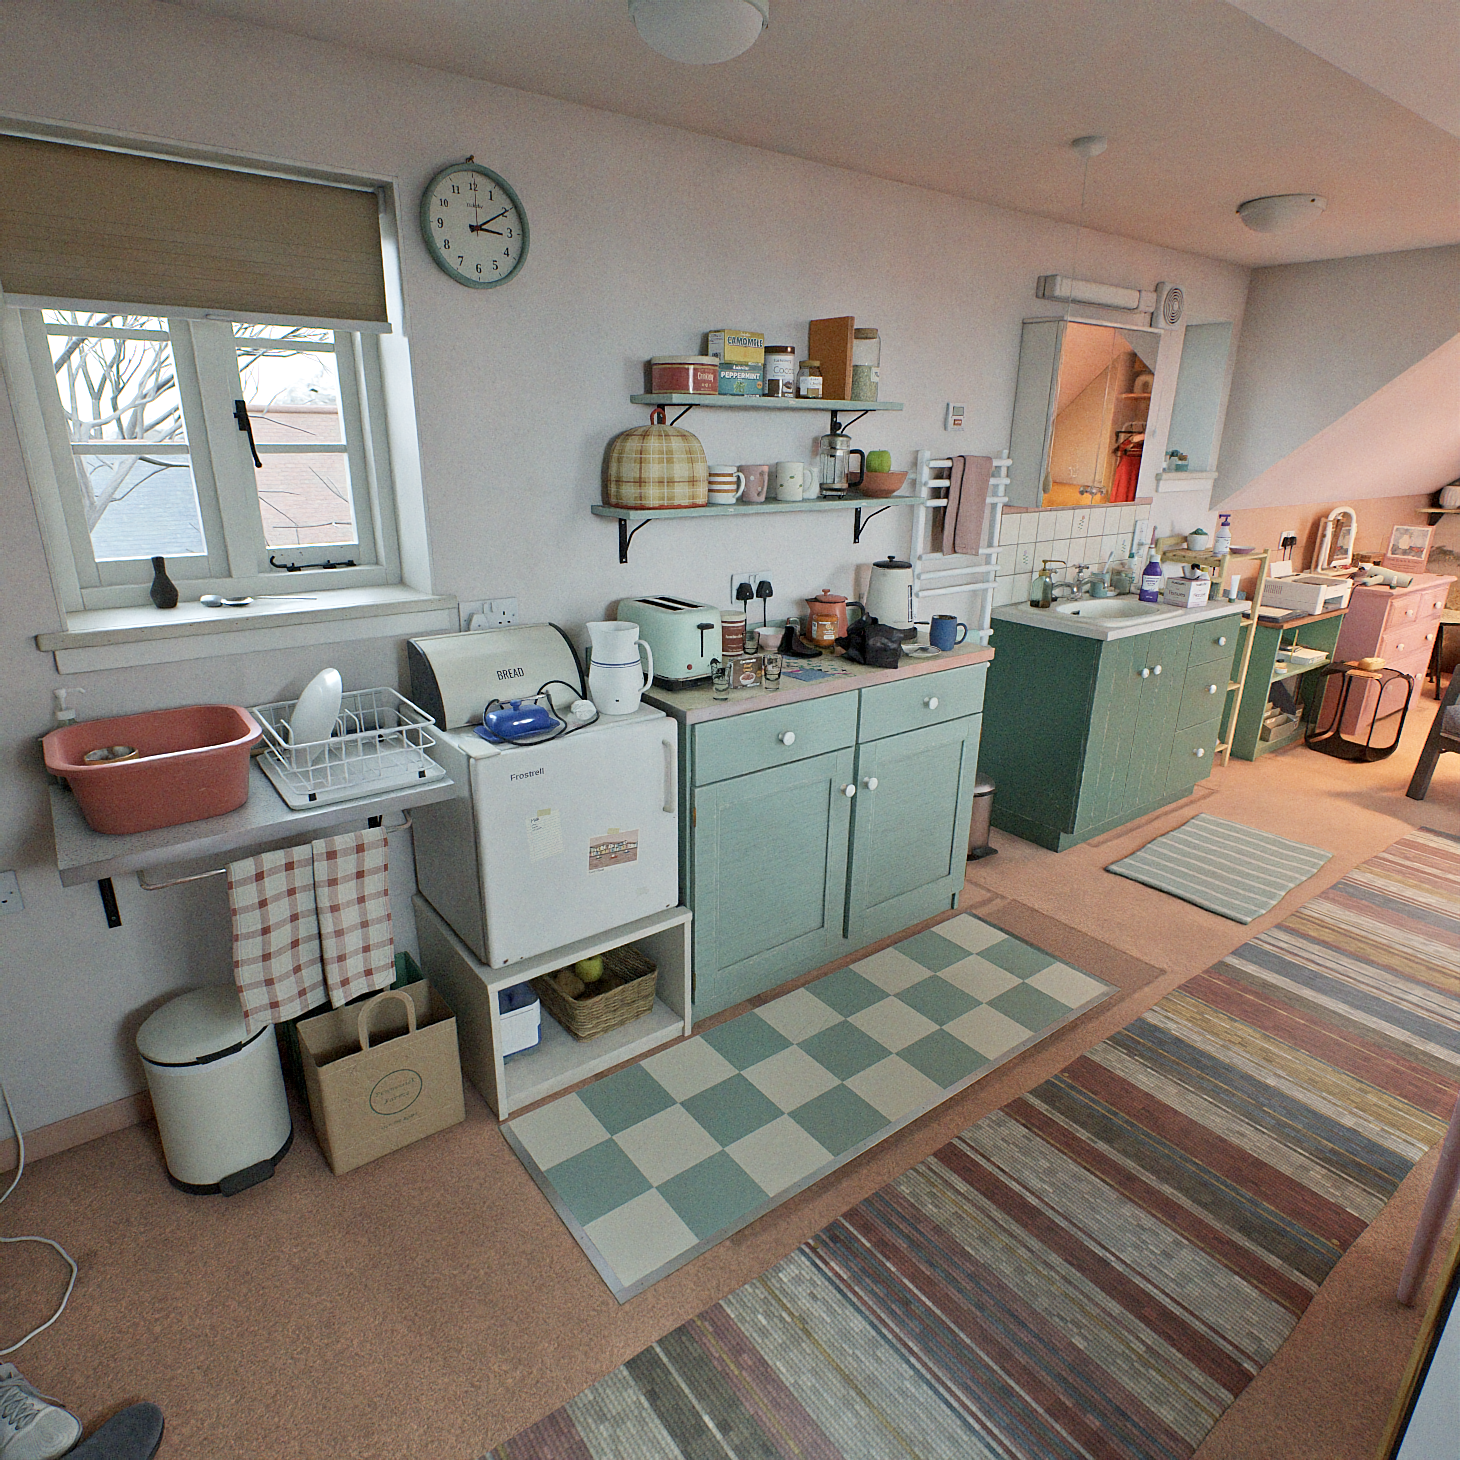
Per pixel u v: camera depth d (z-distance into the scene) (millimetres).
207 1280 1676
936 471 3071
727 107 2050
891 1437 1429
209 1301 1636
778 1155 1982
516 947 1965
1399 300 3542
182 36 1603
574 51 1755
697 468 2274
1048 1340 1585
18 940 1820
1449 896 3144
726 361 2318
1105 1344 1580
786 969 2591
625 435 2223
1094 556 3772
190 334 1926
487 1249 1748
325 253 1877
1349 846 3525
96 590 1922
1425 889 3190
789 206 2446
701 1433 1430
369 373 2128
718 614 2248
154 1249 1737
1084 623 3200
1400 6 1688
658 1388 1496
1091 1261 1738
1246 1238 1793
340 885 1671
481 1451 1404
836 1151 1995
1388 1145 2033
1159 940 2850
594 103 2038
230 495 2024
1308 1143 2036
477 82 1907
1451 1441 1063
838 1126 2067
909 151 2353
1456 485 5925
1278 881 3216
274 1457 1392
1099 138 2211
